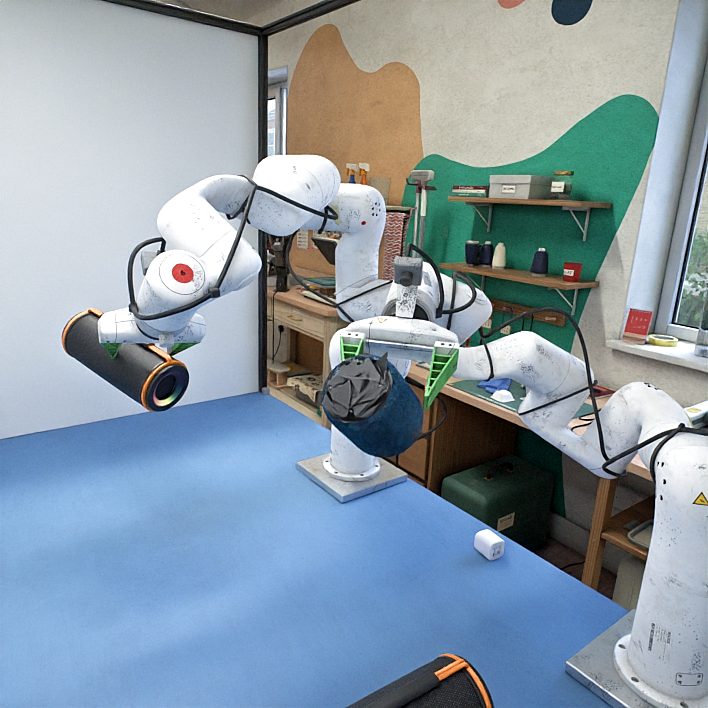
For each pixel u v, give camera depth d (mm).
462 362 927
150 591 855
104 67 1280
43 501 1083
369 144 3259
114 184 1351
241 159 1527
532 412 965
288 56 3847
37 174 1251
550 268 2386
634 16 1985
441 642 783
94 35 1253
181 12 1335
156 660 731
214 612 819
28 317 1309
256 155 1550
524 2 2331
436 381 646
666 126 2002
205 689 692
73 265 1340
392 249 2849
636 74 2004
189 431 1428
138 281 1440
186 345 891
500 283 2611
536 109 2347
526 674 736
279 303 3276
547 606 863
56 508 1062
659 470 664
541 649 779
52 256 1308
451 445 2340
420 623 816
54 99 1237
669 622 664
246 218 736
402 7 2907
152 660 731
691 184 2135
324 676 719
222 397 1668
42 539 968
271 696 686
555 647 784
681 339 2235
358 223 997
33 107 1217
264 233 1605
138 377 884
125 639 762
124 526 1016
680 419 856
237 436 1412
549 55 2269
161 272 662
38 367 1348
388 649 766
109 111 1307
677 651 664
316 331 2979
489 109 2541
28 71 1197
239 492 1149
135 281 1436
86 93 1271
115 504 1085
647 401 896
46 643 750
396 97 3026
